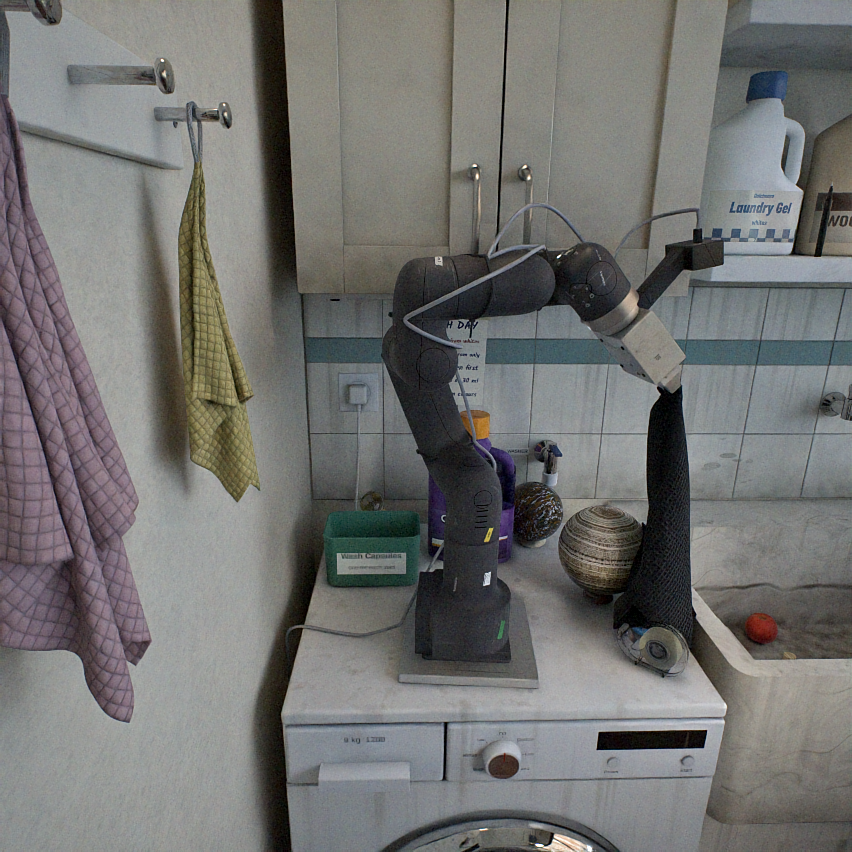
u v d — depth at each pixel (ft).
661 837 2.938
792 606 4.347
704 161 2.904
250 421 2.708
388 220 2.960
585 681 2.835
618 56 2.778
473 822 2.819
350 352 4.119
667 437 2.938
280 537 3.357
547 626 3.229
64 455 0.905
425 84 2.785
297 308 3.877
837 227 3.474
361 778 2.640
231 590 2.415
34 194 1.134
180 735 1.870
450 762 2.734
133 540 1.546
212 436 1.759
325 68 2.729
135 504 1.074
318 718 2.642
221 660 2.285
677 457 2.921
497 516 2.795
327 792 2.652
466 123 2.817
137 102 1.441
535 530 3.882
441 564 3.820
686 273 3.062
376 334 4.087
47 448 0.891
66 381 0.937
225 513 2.334
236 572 2.486
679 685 2.817
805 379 4.289
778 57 3.454
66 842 1.242
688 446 4.414
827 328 4.183
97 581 0.958
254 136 2.776
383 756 2.710
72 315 1.263
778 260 3.252
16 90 0.994
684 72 2.784
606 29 2.743
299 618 3.958
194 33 1.989
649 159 2.917
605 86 2.814
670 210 2.967
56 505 0.901
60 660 1.220
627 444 4.393
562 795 2.834
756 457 4.460
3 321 0.848
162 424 1.730
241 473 1.798
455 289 2.402
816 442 4.440
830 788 2.977
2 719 1.045
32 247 0.902
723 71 3.694
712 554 4.204
